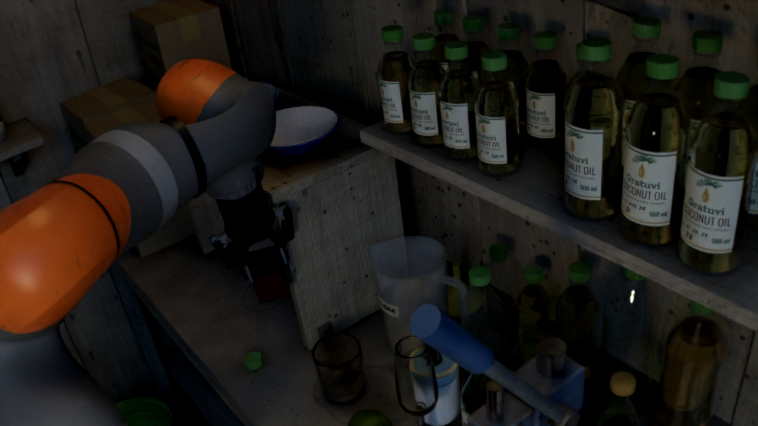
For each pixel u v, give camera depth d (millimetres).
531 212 906
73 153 2004
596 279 1183
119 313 2286
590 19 971
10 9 1749
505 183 965
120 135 829
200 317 1463
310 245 1244
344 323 1366
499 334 1312
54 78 1892
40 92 1881
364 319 1397
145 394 2462
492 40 1149
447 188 1428
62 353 730
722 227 709
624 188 796
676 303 1057
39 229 640
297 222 1208
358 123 1344
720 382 1042
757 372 975
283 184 1173
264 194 1102
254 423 1202
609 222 855
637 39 922
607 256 827
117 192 751
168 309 1499
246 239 1118
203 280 1577
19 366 685
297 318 1313
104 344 2289
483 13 1139
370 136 1149
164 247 1714
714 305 722
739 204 694
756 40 783
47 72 1873
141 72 2048
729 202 692
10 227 632
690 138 807
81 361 2256
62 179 715
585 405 1137
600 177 828
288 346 1355
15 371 679
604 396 1147
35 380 674
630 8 871
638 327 1146
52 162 1973
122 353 2345
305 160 1238
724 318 990
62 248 648
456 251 1497
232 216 1078
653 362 1148
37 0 1785
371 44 1430
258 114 955
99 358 2295
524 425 753
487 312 1369
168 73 968
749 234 797
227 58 1882
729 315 711
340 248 1290
